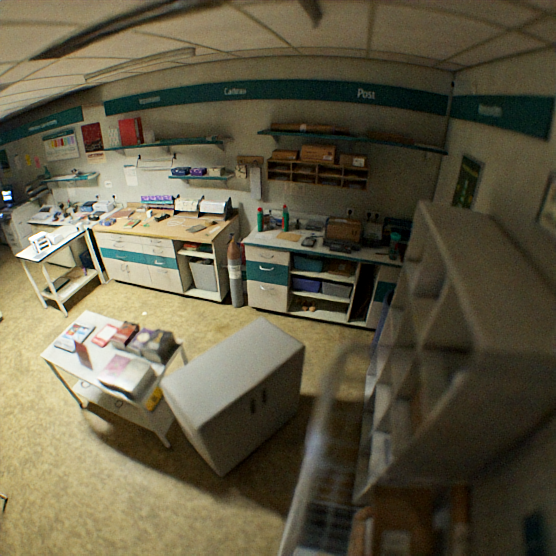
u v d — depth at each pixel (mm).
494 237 1126
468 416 749
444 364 577
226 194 3271
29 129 2976
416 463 1004
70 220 3491
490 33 758
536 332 618
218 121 2779
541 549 394
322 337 2942
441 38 1053
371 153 2553
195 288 3487
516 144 1054
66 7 573
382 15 914
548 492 486
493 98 1214
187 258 3341
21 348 2655
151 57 1752
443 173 2294
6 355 2540
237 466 1853
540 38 585
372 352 618
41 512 1328
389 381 1842
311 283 2894
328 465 1045
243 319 3177
